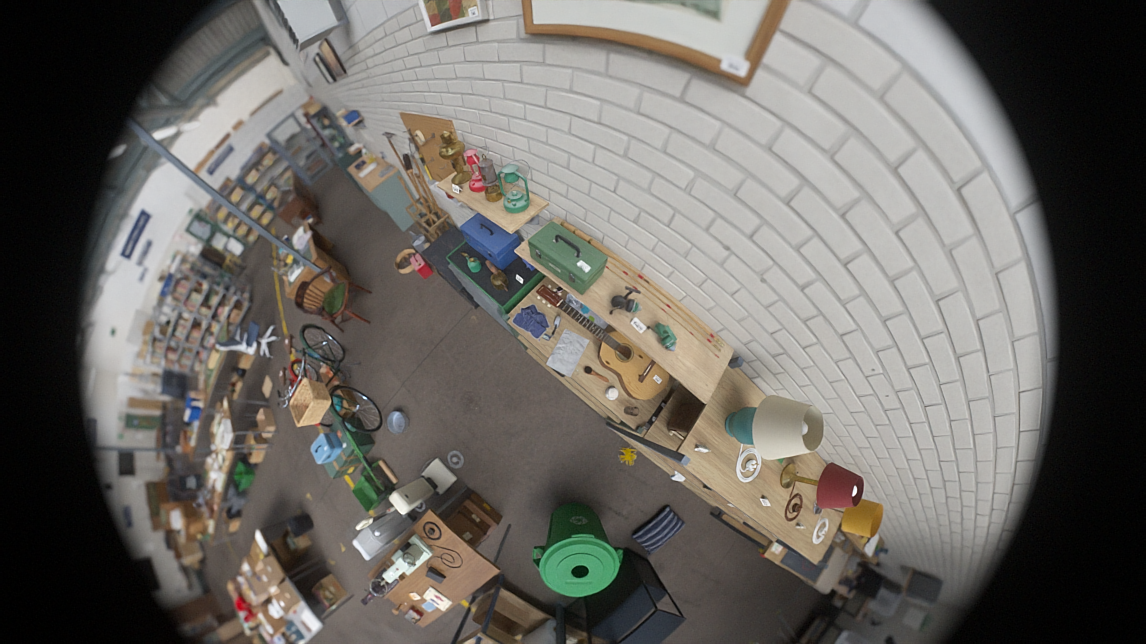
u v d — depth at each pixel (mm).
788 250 408
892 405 300
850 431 508
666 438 1169
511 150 816
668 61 255
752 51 138
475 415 2083
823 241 316
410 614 831
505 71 462
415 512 1724
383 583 786
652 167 526
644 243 801
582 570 1295
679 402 1231
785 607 1128
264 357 2077
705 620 1277
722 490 729
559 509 1770
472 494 1784
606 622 1020
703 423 820
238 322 2140
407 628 1121
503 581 1542
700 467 765
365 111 1208
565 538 1199
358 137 2065
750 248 498
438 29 322
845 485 391
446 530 1152
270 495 1398
